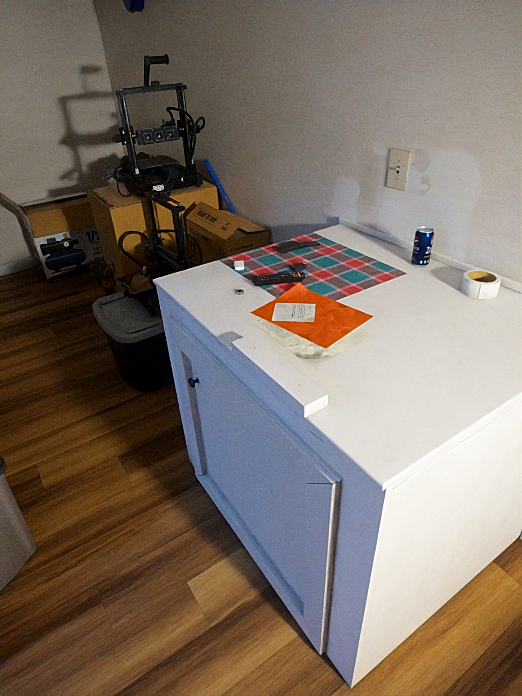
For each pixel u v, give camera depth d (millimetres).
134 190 2609
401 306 1314
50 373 2652
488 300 1322
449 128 1376
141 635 1460
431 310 1288
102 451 2127
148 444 2152
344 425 925
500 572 1581
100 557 1688
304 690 1320
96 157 3819
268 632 1452
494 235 1373
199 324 1301
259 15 1907
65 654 1423
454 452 916
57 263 3628
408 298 1351
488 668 1346
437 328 1210
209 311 1335
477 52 1234
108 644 1442
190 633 1459
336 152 1806
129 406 2383
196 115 2647
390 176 1617
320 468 958
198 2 2242
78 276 3752
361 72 1574
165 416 2308
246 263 1606
